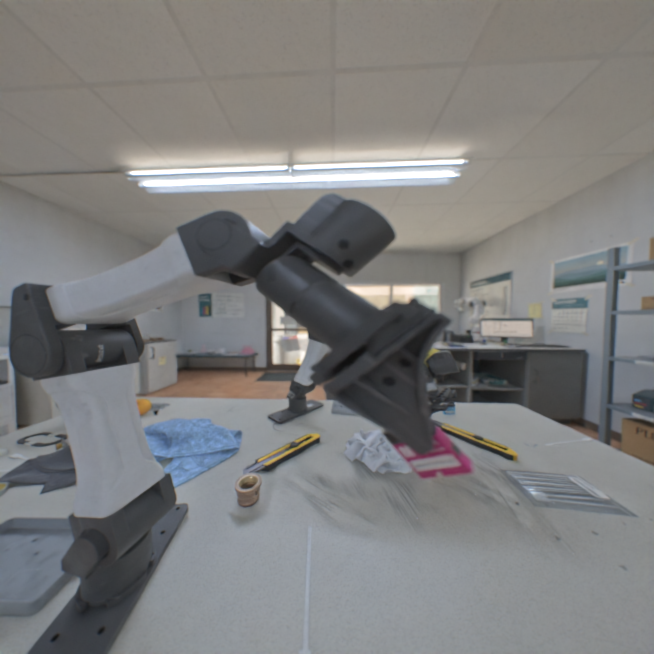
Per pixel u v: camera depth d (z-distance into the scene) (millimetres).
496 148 1455
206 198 2053
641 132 1331
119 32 869
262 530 328
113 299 216
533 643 213
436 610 238
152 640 215
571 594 251
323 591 254
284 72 1009
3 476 435
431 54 941
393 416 148
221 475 444
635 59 958
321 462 485
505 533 323
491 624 227
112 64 978
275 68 993
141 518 239
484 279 3110
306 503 376
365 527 333
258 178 1678
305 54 941
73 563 219
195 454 495
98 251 2560
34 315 213
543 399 1871
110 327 283
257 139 1384
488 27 853
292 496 391
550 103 1153
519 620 230
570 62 970
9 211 1855
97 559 211
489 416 717
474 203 2139
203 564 282
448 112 1203
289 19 832
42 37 885
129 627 224
